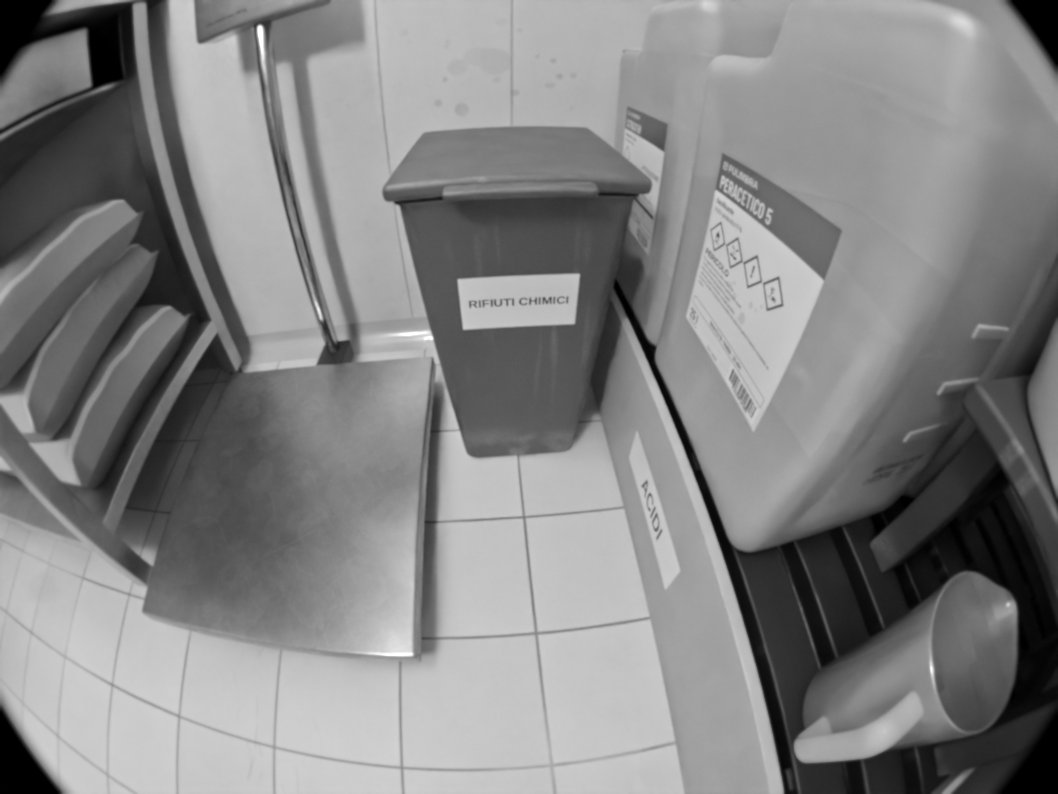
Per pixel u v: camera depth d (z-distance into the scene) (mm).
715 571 333
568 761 373
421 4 469
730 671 285
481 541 595
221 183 615
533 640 490
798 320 247
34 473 247
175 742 296
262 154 600
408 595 460
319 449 614
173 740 297
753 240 287
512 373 559
